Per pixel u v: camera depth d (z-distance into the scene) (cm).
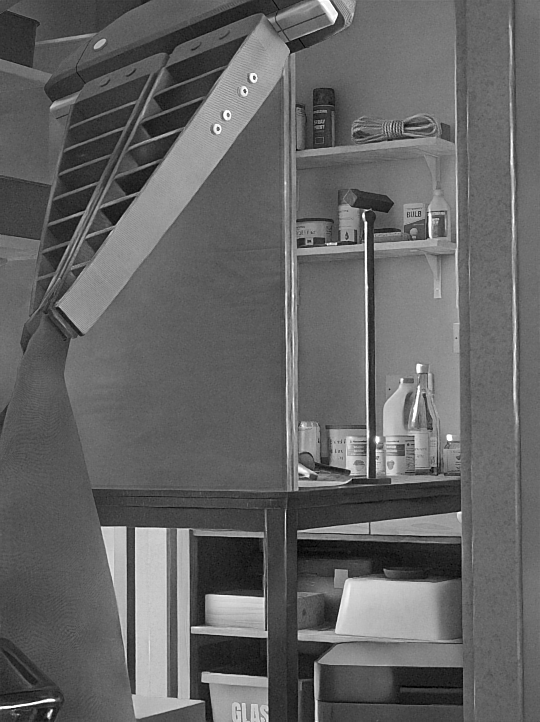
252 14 57.0
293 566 299.8
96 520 50.3
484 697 198.9
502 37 200.6
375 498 326.2
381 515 330.4
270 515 299.5
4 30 278.6
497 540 198.7
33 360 49.6
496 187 200.4
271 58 55.8
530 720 197.4
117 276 51.2
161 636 456.2
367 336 334.4
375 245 461.5
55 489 48.9
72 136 58.5
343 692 238.3
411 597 424.1
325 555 465.7
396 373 479.1
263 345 299.5
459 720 235.1
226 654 481.6
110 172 54.4
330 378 489.7
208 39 56.9
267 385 298.8
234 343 302.9
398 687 236.9
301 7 55.6
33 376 49.4
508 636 197.6
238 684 445.0
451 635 420.6
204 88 55.4
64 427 49.7
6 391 329.2
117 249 51.1
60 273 51.3
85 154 57.2
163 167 52.4
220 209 305.4
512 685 197.2
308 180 495.7
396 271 480.2
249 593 465.9
